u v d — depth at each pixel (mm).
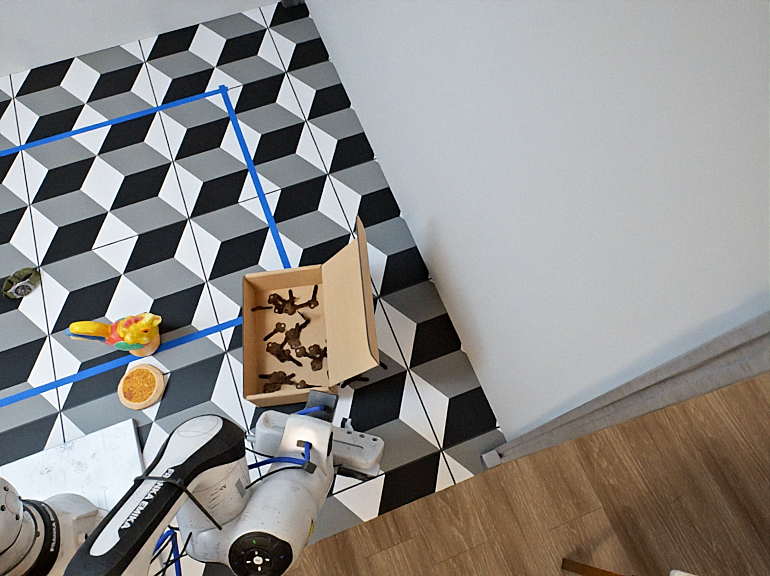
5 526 631
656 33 340
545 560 1662
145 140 1287
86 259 1164
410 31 760
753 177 308
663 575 1645
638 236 426
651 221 405
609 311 506
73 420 1030
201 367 1069
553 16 435
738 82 297
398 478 986
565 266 558
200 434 643
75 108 1326
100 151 1275
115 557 503
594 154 445
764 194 305
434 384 1053
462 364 1069
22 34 1292
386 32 867
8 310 1119
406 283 1138
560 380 671
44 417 1033
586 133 446
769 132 290
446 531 1696
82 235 1187
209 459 622
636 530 1694
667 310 423
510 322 772
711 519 1705
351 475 770
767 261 319
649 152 382
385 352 1079
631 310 470
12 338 1095
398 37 819
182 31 1425
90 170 1254
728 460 1774
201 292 1132
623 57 375
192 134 1293
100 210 1212
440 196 887
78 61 1386
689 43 319
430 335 1093
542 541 1683
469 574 1649
